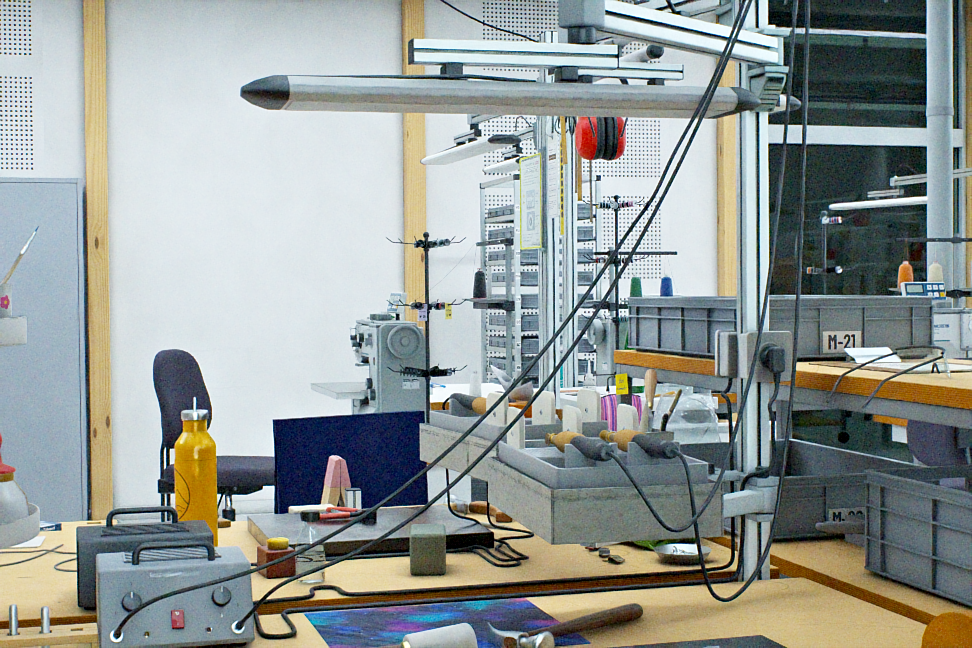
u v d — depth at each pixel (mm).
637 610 2060
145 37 7820
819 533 2704
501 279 7701
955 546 2150
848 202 8549
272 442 8056
